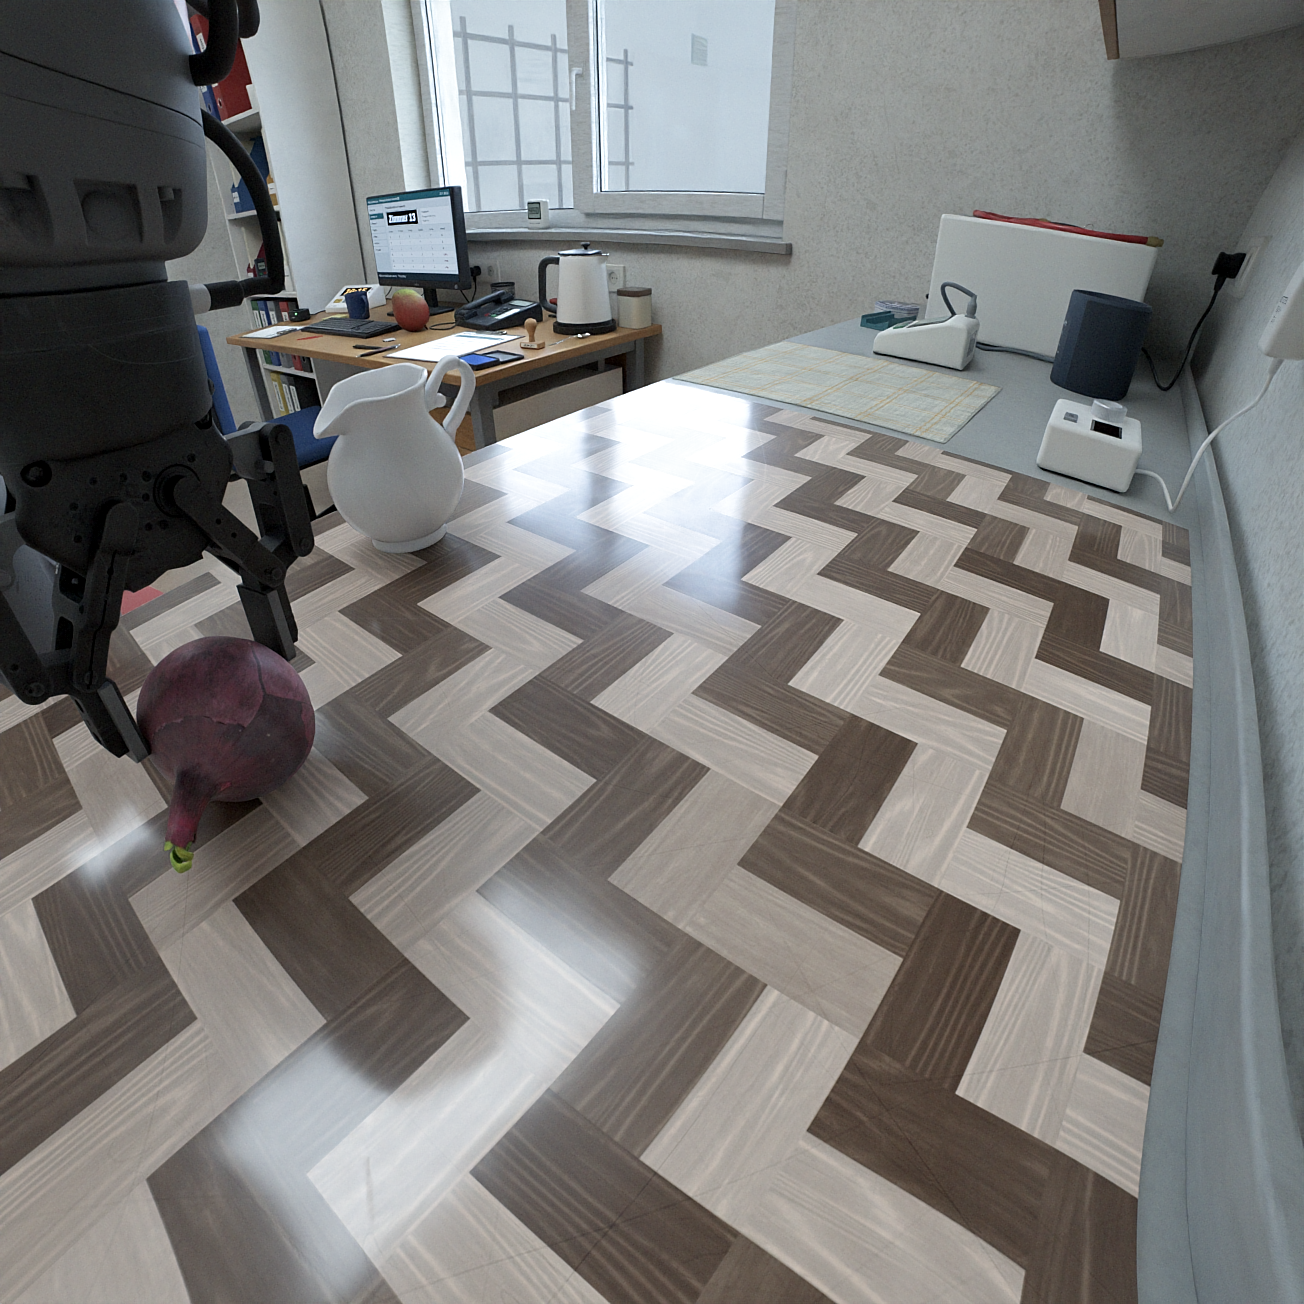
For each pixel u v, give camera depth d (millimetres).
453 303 2240
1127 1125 154
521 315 1804
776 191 1497
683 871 238
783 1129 164
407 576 403
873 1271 132
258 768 233
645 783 272
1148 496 525
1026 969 199
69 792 255
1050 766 274
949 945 209
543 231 1848
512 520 462
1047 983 194
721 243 1543
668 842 248
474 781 272
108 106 123
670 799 265
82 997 182
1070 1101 162
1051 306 901
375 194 2240
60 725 291
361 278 2513
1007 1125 159
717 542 435
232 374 2764
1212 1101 147
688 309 1744
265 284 218
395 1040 184
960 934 212
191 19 1881
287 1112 162
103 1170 145
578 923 221
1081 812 252
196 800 209
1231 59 838
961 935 212
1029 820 251
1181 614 371
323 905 222
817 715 304
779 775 275
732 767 279
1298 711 247
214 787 218
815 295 1507
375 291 2249
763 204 1539
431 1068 178
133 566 197
